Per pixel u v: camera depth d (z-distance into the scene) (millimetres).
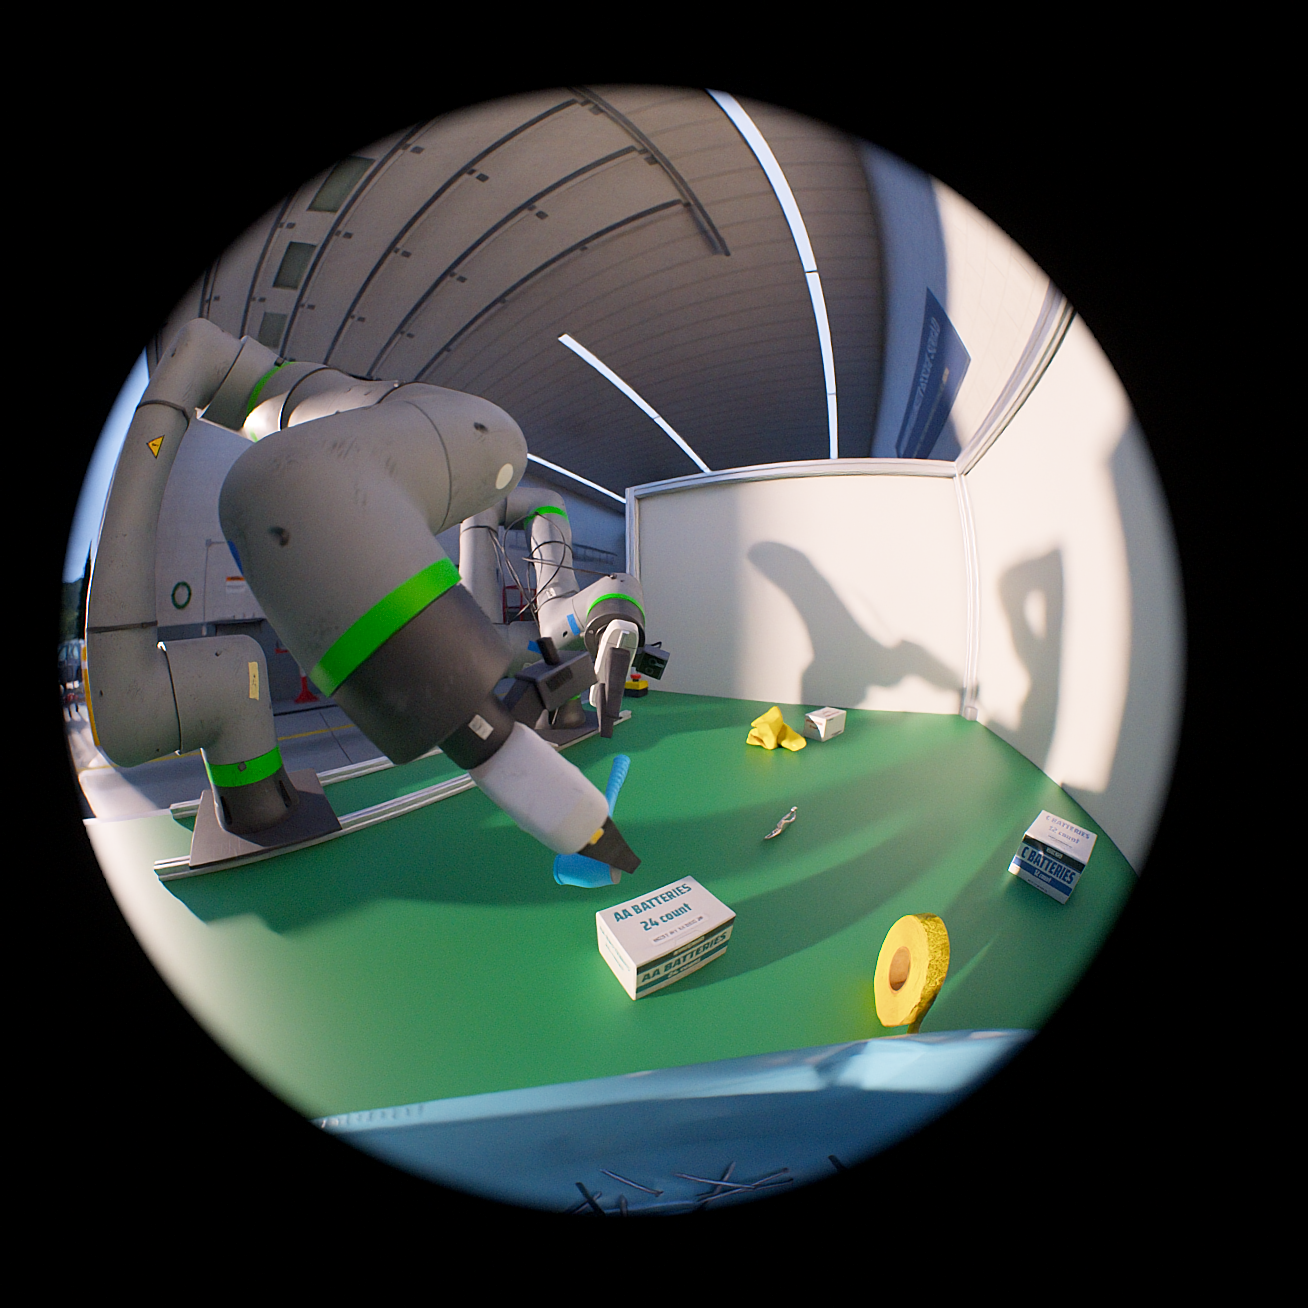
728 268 1787
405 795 422
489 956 198
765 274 1760
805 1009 129
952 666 746
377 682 121
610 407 4718
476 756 172
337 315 1459
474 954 196
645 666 516
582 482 8031
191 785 835
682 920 202
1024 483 322
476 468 188
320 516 97
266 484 77
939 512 720
